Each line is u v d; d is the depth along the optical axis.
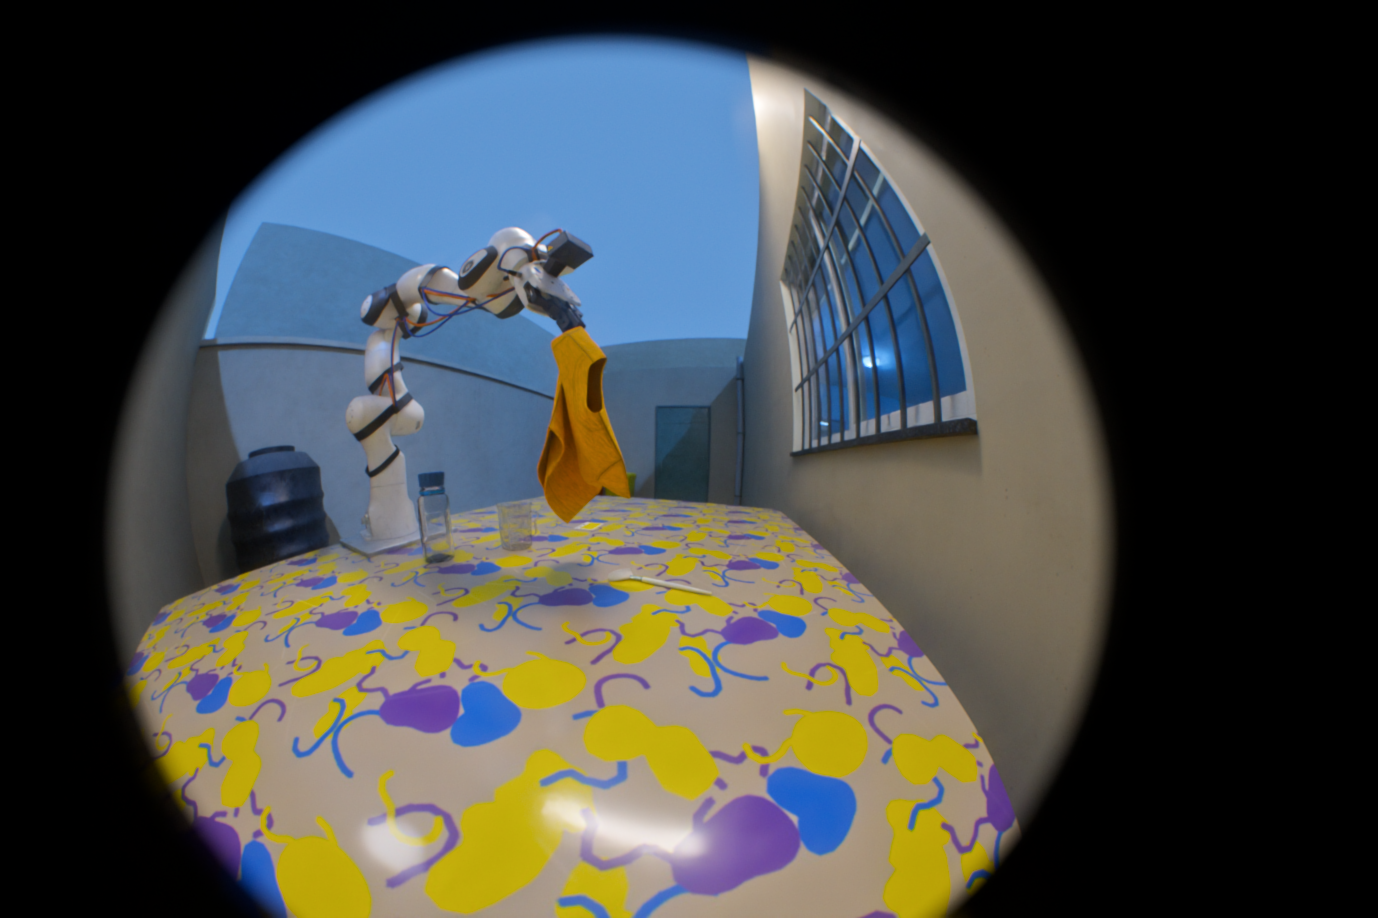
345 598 0.310
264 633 0.174
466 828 0.086
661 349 9.866
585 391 0.311
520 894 0.055
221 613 0.156
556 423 0.328
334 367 1.474
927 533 0.273
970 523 0.170
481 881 0.057
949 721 0.087
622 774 0.134
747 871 0.062
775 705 0.176
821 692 0.177
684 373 4.352
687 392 4.428
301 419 1.330
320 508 1.316
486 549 0.579
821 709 0.160
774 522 0.924
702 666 0.234
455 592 0.371
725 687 0.205
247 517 0.735
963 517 0.185
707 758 0.140
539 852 0.081
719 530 0.778
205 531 0.591
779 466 1.538
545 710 0.185
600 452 0.335
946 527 0.224
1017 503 0.081
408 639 0.249
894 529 0.378
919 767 0.071
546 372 7.209
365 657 0.204
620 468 0.347
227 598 0.198
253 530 0.777
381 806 0.079
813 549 0.592
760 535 0.726
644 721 0.176
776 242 0.771
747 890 0.051
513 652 0.252
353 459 1.939
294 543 1.048
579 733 0.165
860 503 0.533
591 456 0.344
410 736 0.137
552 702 0.193
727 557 0.540
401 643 0.239
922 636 0.250
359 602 0.307
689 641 0.274
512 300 0.442
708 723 0.170
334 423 1.660
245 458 0.893
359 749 0.110
